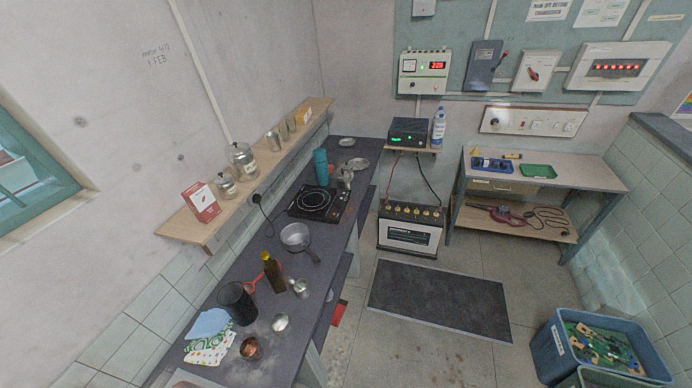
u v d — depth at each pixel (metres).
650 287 1.360
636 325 1.316
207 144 1.074
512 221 2.109
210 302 1.161
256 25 1.258
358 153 2.084
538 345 1.553
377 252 2.333
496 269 2.112
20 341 0.620
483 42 1.553
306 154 1.981
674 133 1.401
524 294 1.934
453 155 2.188
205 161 1.076
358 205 1.596
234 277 1.255
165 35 0.847
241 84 1.216
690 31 1.341
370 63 1.898
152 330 0.939
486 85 1.675
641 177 1.513
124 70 0.749
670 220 1.306
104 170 0.736
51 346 0.677
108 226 0.766
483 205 2.200
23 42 0.559
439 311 1.880
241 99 1.230
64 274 0.682
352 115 2.216
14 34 0.546
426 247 2.168
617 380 1.163
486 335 1.733
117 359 0.834
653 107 1.589
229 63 1.127
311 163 2.018
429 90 1.764
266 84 1.400
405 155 2.324
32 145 0.646
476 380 1.548
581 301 1.863
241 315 1.000
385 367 1.634
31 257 0.618
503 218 2.062
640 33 1.384
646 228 1.433
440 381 1.557
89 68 0.672
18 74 0.559
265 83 1.390
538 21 1.470
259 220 1.497
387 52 1.817
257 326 1.062
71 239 0.686
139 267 0.872
